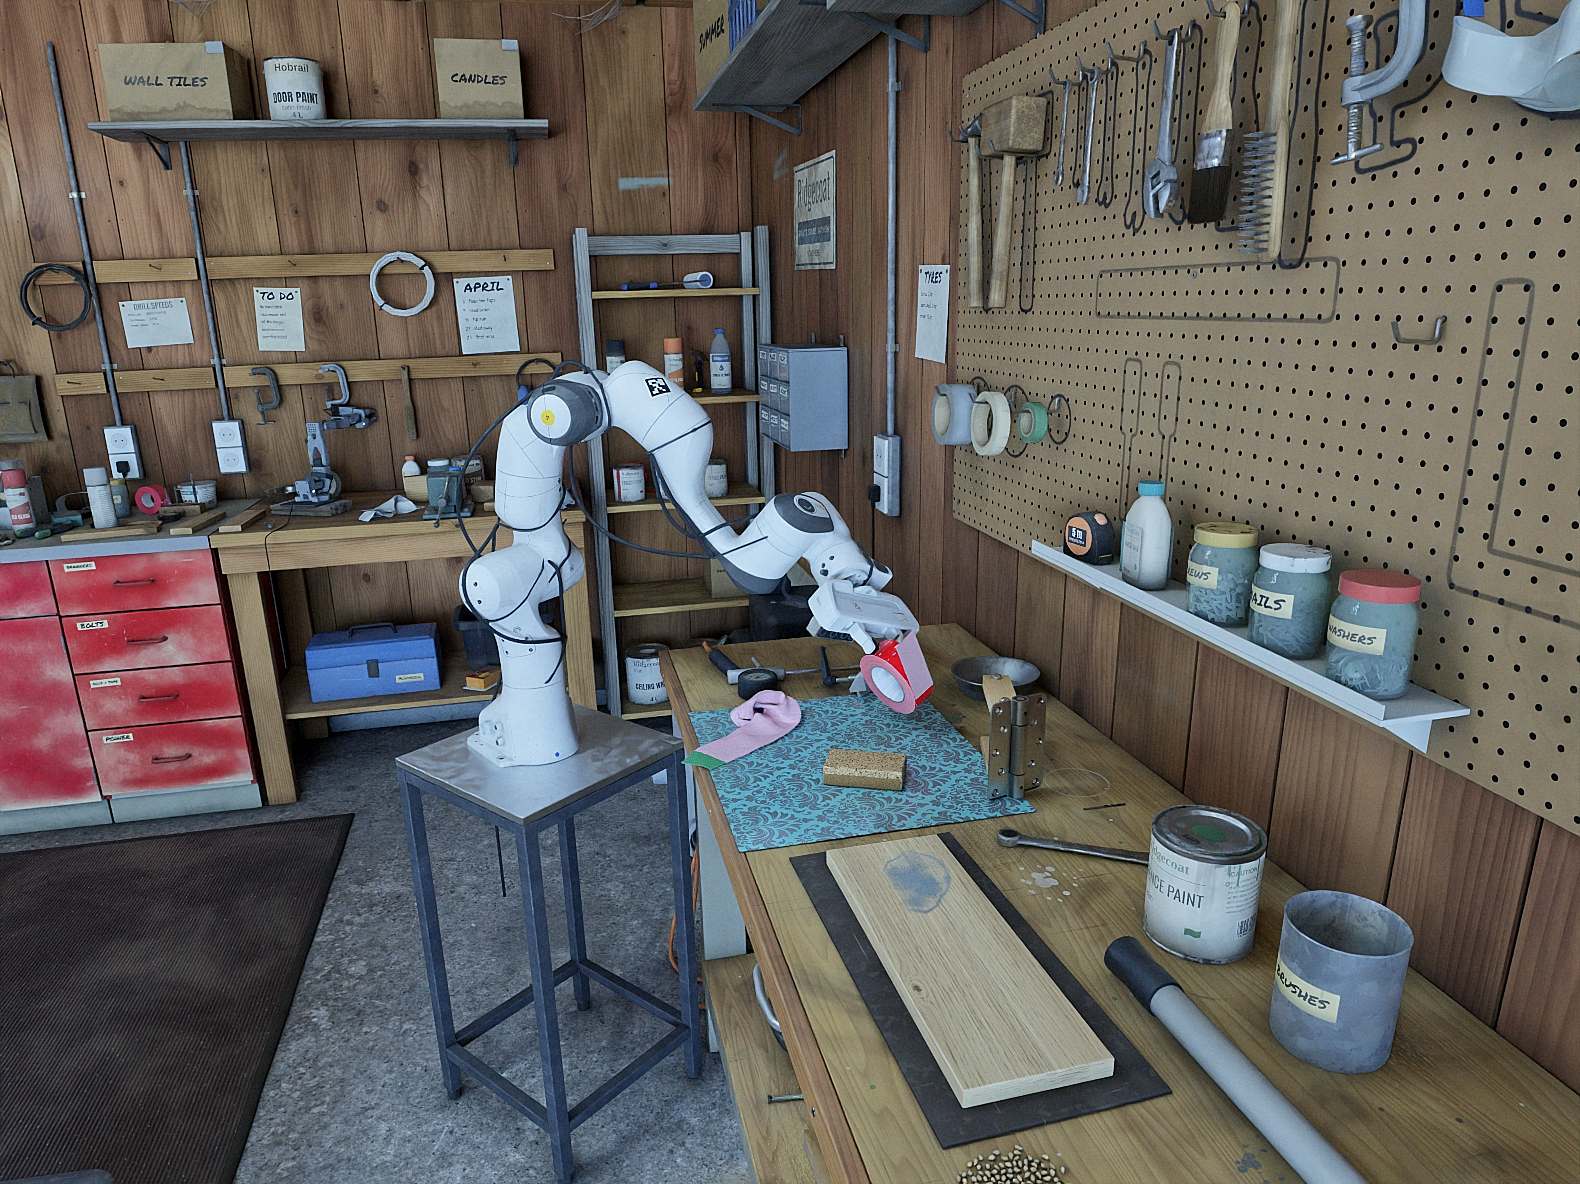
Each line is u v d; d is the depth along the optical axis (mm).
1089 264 1429
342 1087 2092
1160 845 1018
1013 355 1688
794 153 3053
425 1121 1999
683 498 1617
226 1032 2252
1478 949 915
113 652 3048
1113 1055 886
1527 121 774
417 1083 2100
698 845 2034
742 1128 1742
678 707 1701
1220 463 1185
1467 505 862
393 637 3432
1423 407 897
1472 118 821
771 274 3489
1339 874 1085
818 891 1150
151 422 3463
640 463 3764
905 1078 870
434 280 3537
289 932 2620
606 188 3576
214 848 3046
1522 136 779
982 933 1033
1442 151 852
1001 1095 837
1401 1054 878
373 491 3663
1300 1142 749
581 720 1998
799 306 3153
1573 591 774
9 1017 2306
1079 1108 828
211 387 3456
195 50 2974
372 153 3387
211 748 3190
